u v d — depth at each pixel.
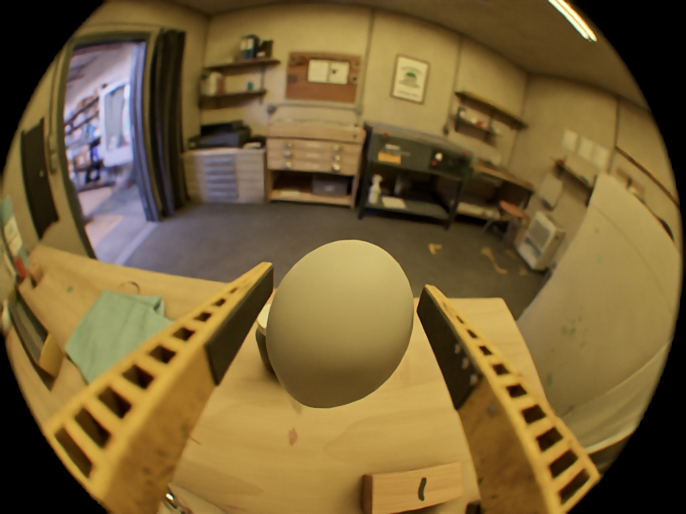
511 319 0.325
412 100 2.321
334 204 2.601
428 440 0.178
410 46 1.856
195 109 2.154
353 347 0.070
